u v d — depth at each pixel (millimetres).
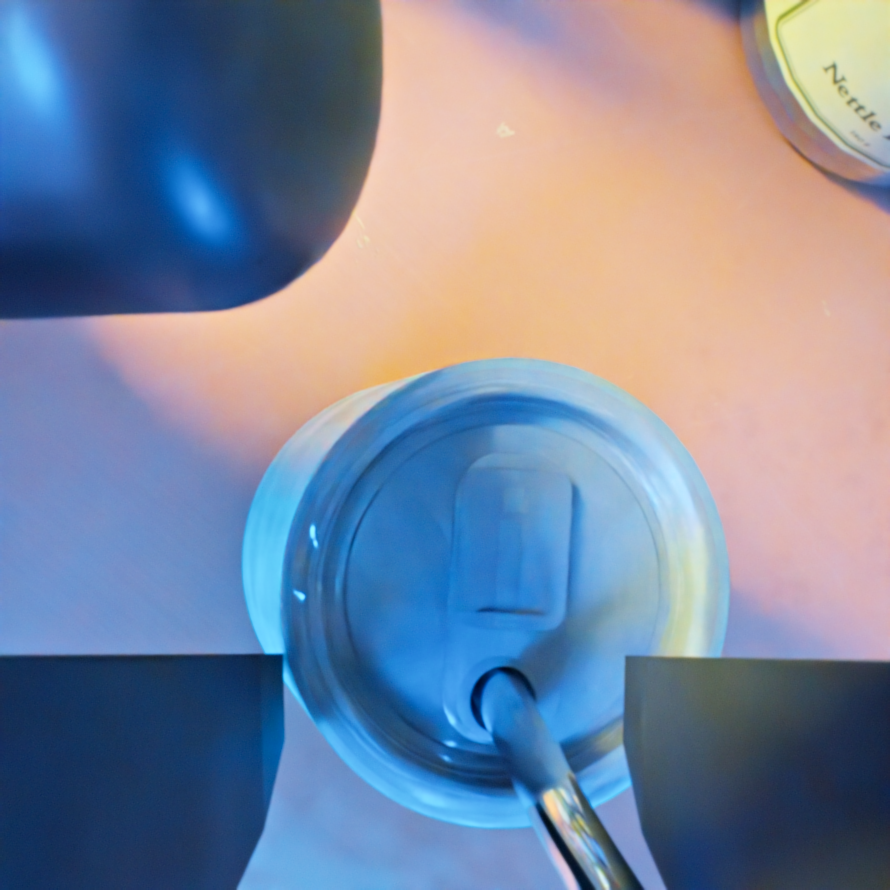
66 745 78
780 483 232
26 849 74
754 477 231
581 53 224
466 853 216
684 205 228
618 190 225
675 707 109
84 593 200
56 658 77
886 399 238
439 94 217
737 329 231
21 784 73
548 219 222
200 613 205
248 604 168
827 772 79
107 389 202
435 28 217
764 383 232
